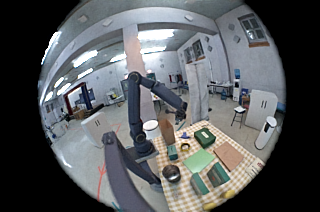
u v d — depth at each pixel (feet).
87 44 4.069
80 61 8.169
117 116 11.377
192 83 5.200
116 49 12.321
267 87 2.216
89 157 2.689
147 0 3.176
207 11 4.426
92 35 3.750
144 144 1.185
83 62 9.622
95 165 2.209
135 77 1.041
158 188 1.523
